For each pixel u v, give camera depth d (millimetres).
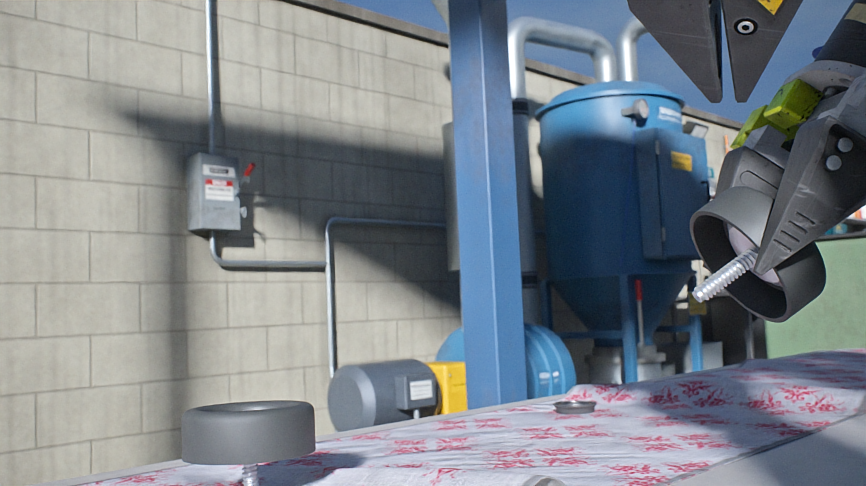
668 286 4565
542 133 4898
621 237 4484
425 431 587
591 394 743
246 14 3848
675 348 5560
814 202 310
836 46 350
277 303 3821
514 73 4491
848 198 309
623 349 4661
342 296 4098
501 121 2235
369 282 4232
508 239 2209
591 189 4557
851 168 309
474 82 2220
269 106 3892
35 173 3106
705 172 4766
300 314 3907
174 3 3587
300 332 3897
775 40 281
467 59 2241
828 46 356
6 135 3045
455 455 483
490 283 2157
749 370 968
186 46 3609
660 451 468
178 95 3560
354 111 4268
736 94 308
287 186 3923
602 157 4542
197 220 3474
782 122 382
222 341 3600
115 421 3233
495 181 2193
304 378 3889
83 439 3140
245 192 3754
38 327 3062
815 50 435
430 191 4613
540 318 5215
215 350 3571
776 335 2229
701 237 383
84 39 3288
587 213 4561
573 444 504
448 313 4625
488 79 2212
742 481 387
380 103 4404
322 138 4101
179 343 3455
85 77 3276
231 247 3675
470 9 2239
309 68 4084
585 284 4581
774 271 333
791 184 316
